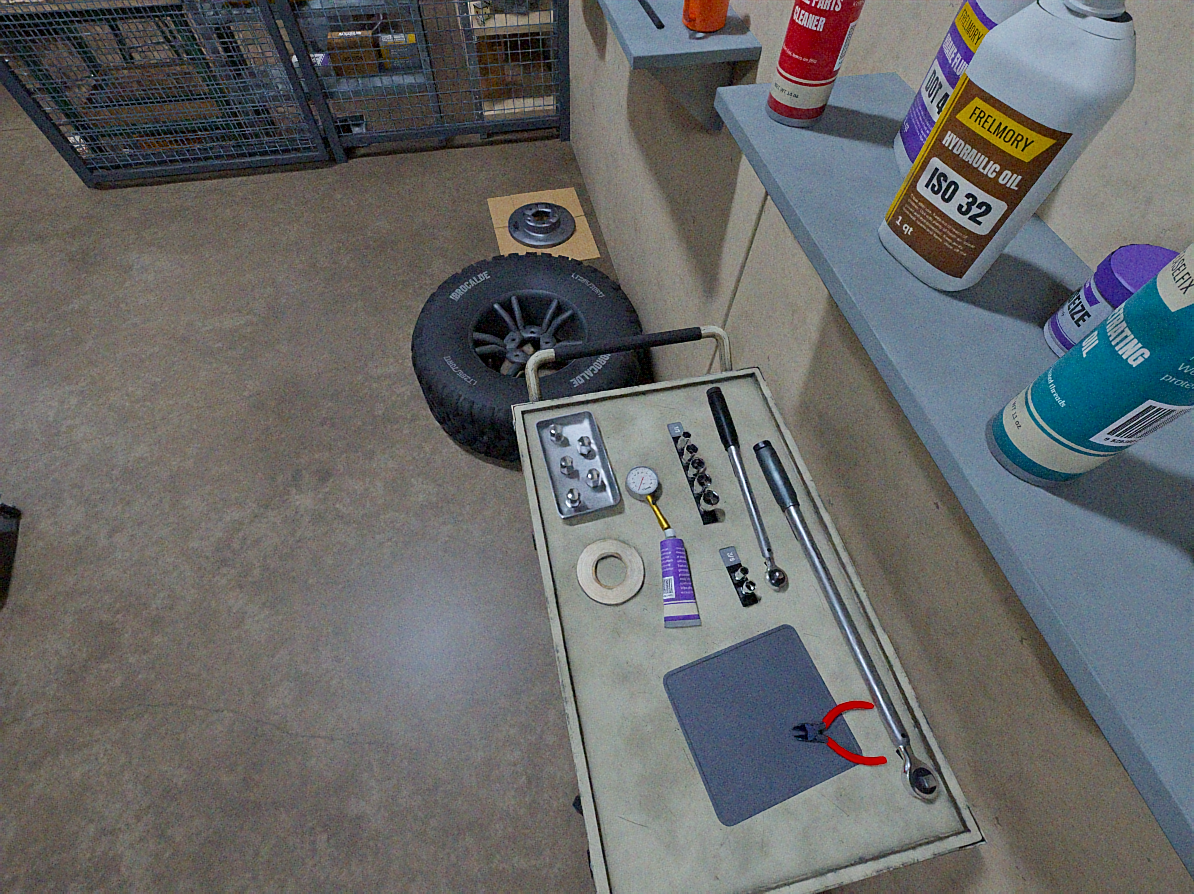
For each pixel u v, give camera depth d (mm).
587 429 1019
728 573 883
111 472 1840
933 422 414
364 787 1396
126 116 2527
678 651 821
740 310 1252
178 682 1511
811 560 877
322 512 1784
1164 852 535
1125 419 319
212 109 2577
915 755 758
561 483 959
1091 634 334
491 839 1347
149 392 2013
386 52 2619
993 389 431
